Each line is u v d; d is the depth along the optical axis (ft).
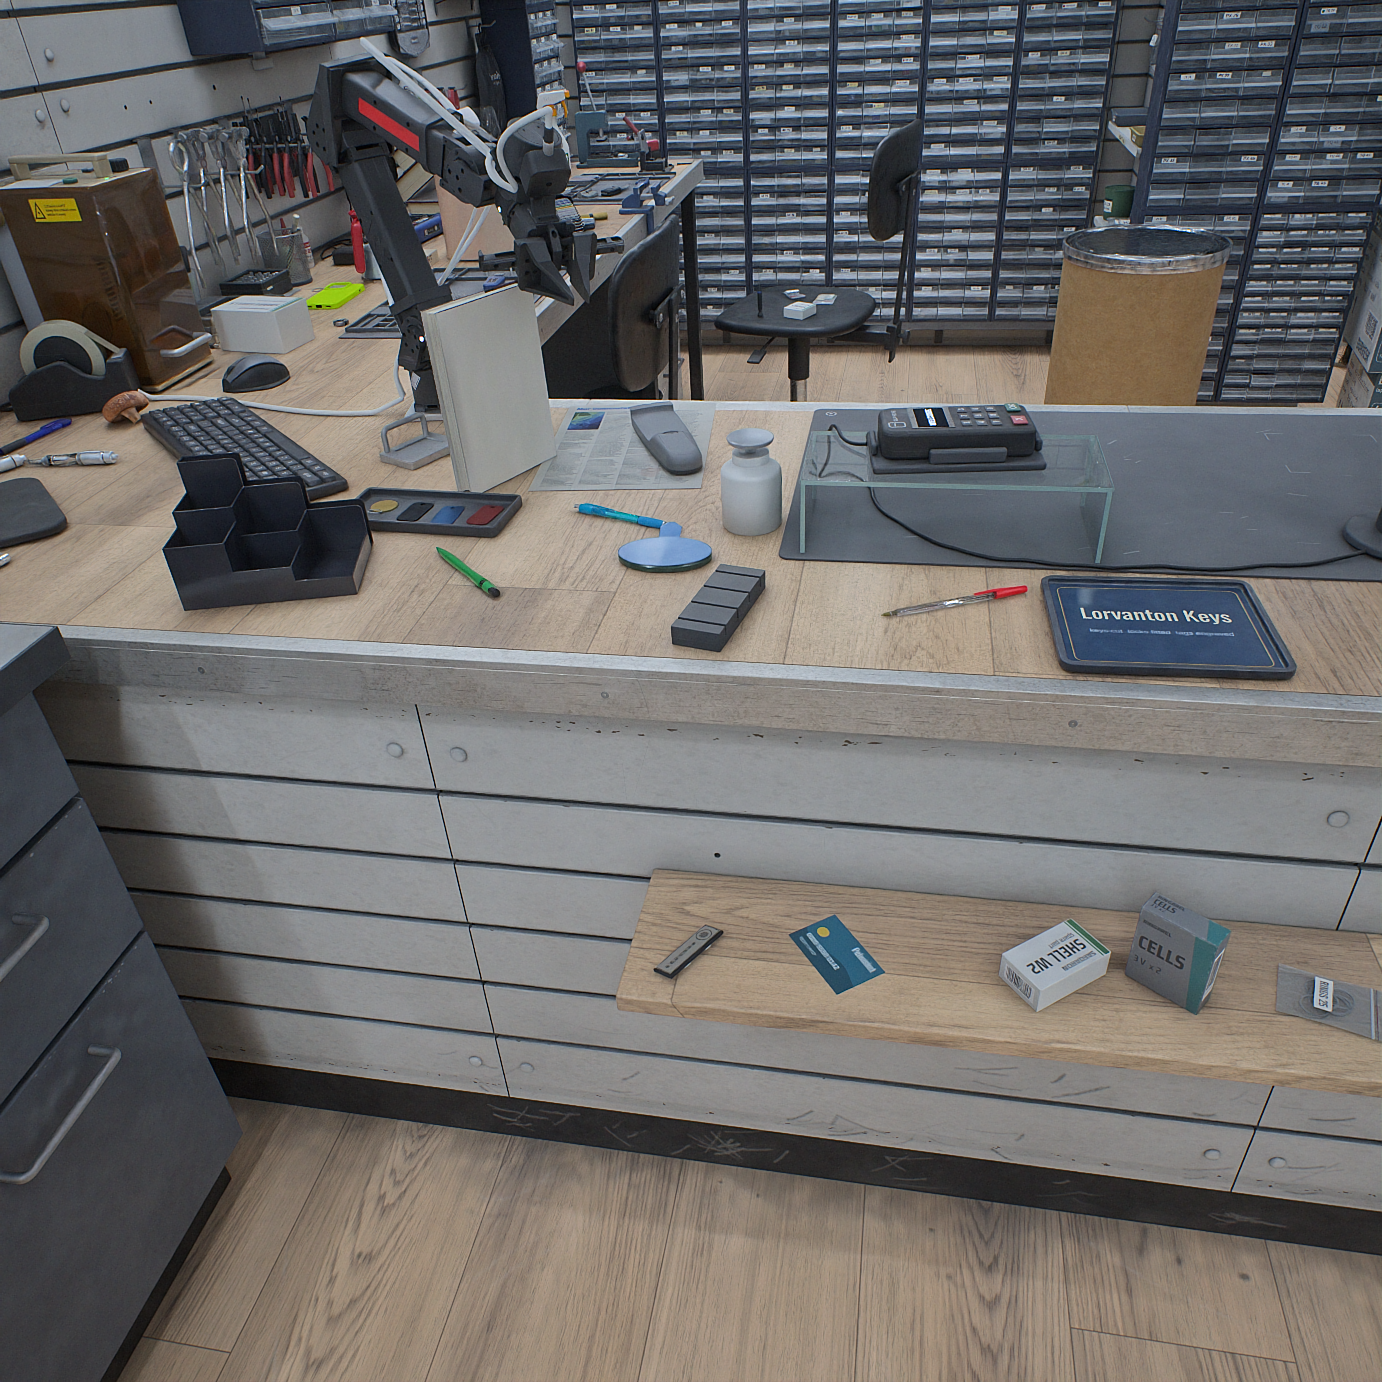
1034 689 2.986
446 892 4.056
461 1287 4.392
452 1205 4.685
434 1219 4.637
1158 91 9.586
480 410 4.166
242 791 3.946
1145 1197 4.365
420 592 3.640
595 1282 4.380
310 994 4.579
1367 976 3.234
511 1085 4.690
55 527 4.164
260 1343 4.252
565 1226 4.581
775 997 3.284
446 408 4.127
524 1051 4.533
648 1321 4.244
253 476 4.382
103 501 4.436
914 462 3.531
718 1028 4.219
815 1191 4.652
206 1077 4.290
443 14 10.167
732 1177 4.725
